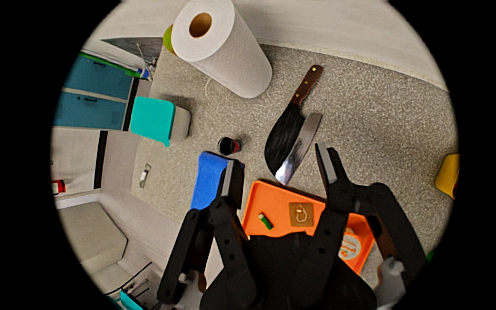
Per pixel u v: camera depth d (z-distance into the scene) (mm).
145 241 1959
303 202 450
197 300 87
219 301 79
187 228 113
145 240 1957
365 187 99
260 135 482
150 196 633
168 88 583
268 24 387
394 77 368
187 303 87
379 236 91
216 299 80
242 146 501
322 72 422
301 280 68
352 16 273
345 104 409
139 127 513
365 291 64
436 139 343
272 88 465
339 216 85
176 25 283
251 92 446
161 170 608
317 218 440
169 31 414
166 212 610
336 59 409
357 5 242
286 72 451
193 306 85
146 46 799
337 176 111
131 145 1951
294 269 79
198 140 550
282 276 79
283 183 465
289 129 444
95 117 1548
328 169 112
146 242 1954
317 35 370
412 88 356
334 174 108
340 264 75
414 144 362
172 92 577
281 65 454
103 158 2154
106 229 1998
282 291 74
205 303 79
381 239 85
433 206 349
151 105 493
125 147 1991
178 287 90
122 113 1800
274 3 308
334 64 411
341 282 69
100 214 2121
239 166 153
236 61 307
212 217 113
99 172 2153
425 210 356
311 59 429
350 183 99
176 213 594
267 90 470
